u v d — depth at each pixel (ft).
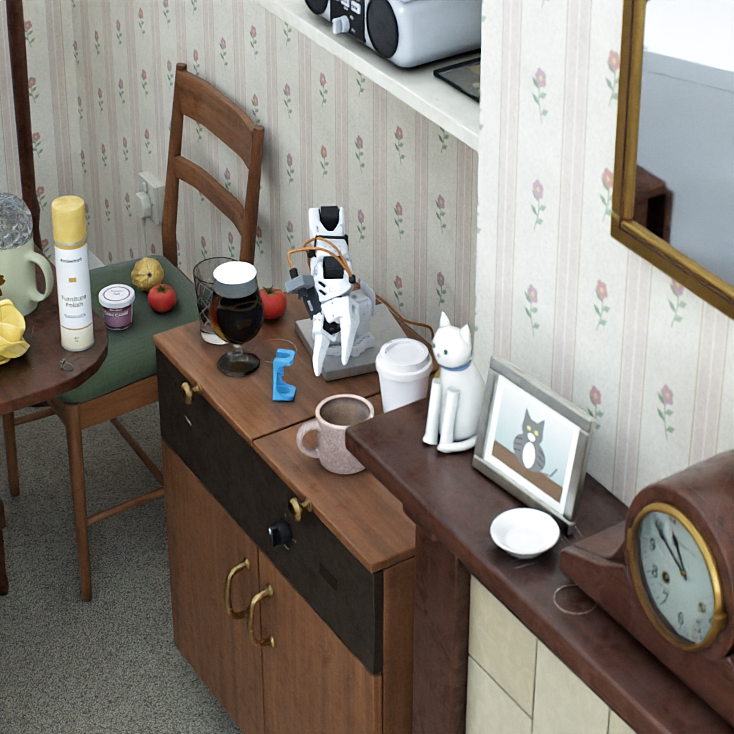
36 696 11.515
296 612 9.642
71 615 12.204
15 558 12.726
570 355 7.530
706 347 6.736
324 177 11.538
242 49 12.145
